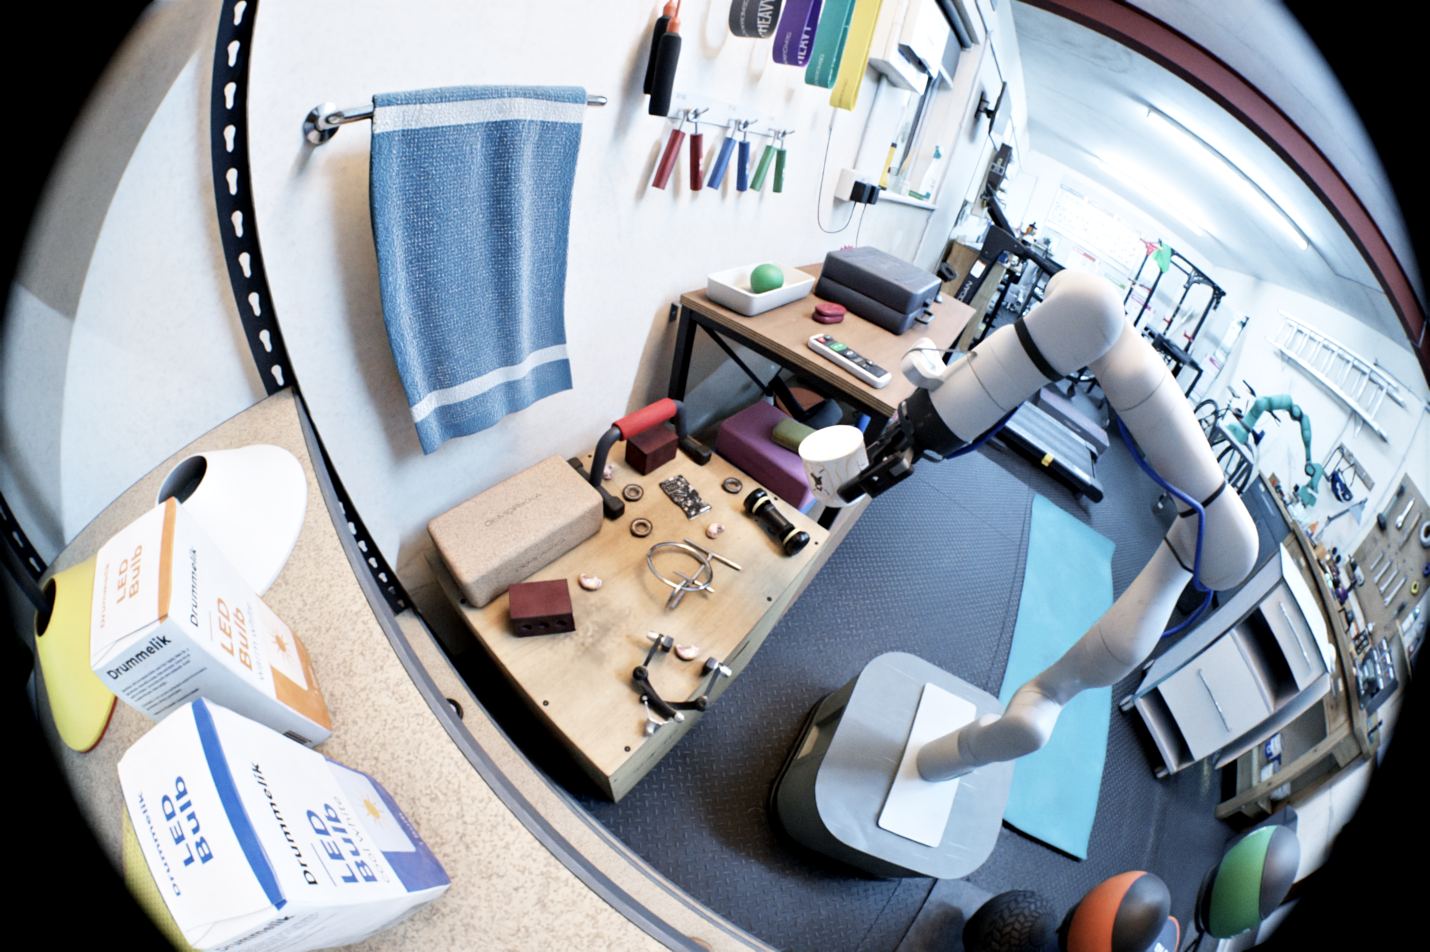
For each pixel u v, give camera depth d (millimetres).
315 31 133
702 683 501
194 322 191
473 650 825
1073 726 1035
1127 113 1513
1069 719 1056
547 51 326
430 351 393
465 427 473
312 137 203
